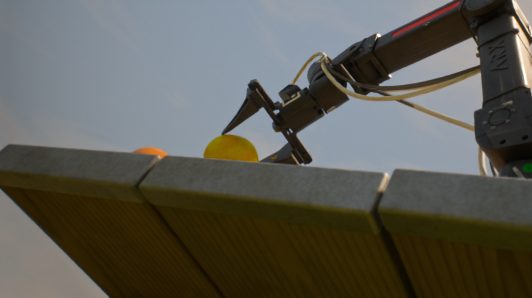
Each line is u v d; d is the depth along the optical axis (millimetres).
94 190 510
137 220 522
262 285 515
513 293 369
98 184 498
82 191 521
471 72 738
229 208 438
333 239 412
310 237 423
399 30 845
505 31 634
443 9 806
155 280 611
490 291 378
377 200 382
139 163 500
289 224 422
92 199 527
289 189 413
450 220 342
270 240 450
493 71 584
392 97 750
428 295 413
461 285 387
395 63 844
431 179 371
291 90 935
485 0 699
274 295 520
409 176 379
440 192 360
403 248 384
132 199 493
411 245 378
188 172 468
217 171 457
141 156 509
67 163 537
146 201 493
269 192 417
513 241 331
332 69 860
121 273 636
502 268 355
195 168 469
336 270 442
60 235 626
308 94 863
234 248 485
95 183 500
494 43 631
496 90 552
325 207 388
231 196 428
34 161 559
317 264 447
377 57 845
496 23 668
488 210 337
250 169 446
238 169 451
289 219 415
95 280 688
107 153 530
